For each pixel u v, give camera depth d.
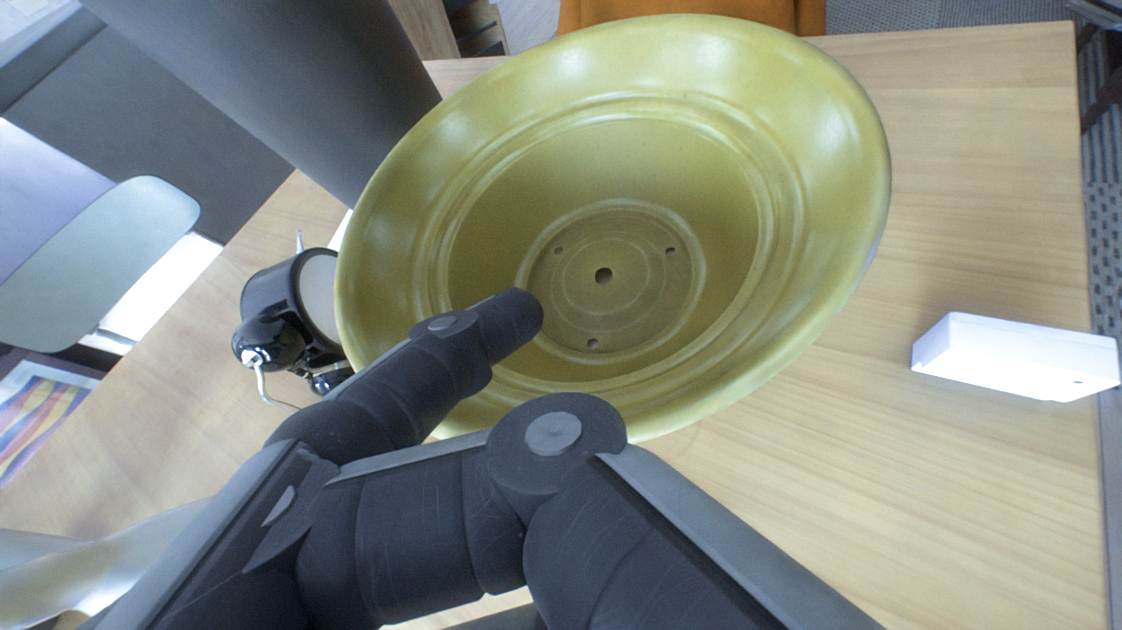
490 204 0.343
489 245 0.343
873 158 0.170
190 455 0.390
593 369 0.275
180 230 0.828
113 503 0.390
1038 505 0.192
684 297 0.302
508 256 0.354
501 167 0.343
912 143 0.312
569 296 0.329
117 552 0.229
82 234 0.728
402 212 0.303
